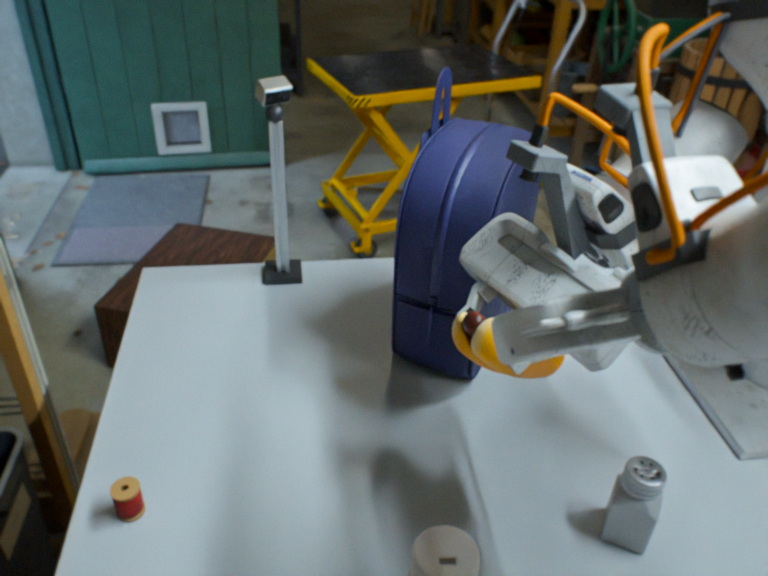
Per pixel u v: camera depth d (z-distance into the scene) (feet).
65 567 2.203
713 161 1.399
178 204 9.383
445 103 2.786
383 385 2.967
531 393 2.955
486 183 2.528
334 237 8.812
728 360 1.281
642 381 3.043
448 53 8.519
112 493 2.297
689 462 2.658
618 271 2.061
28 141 10.065
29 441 5.793
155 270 3.660
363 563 2.249
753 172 2.111
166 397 2.863
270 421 2.767
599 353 1.921
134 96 9.615
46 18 9.065
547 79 10.164
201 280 3.595
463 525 2.384
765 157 2.084
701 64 2.002
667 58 8.562
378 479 2.540
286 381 2.968
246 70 9.732
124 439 2.663
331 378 2.993
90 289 7.673
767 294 1.074
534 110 11.129
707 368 3.057
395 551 2.290
